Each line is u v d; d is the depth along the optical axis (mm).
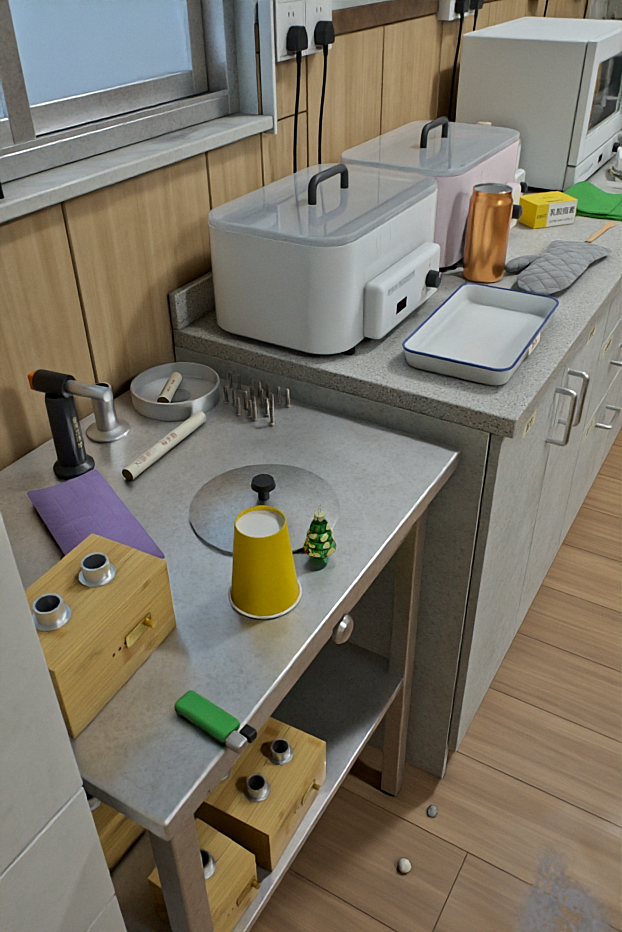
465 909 1284
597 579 1923
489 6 1989
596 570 1950
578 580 1921
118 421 1098
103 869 658
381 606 1323
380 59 1584
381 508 942
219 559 869
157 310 1209
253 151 1305
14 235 943
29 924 587
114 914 697
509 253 1516
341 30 1426
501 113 1795
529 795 1450
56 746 554
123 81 1133
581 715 1595
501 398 1056
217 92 1245
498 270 1380
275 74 1297
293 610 804
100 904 670
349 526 915
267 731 1077
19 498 965
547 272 1361
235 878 911
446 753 1446
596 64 1670
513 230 1628
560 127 1747
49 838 578
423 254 1232
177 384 1169
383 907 1288
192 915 785
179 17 1192
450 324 1244
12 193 922
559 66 1687
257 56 1246
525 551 1459
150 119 1136
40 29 992
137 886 992
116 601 692
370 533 904
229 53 1243
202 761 660
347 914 1279
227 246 1127
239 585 788
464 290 1308
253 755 1046
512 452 1115
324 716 1202
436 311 1218
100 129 1062
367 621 1362
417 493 966
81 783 594
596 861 1347
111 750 669
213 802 990
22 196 911
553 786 1465
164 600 752
